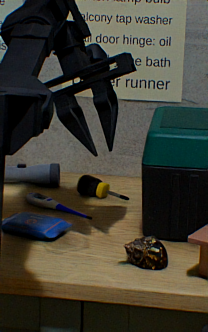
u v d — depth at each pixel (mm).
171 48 1389
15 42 962
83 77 1186
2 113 772
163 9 1373
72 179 1439
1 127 772
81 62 1078
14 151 792
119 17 1389
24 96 779
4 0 1413
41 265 1081
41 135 1475
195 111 1255
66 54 1080
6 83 866
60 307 1068
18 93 776
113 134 1088
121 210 1292
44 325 1080
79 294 1036
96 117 1448
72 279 1041
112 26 1395
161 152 1132
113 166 1469
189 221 1151
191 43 1384
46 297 1068
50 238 1172
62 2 1064
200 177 1133
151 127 1164
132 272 1067
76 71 1058
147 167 1139
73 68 1079
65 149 1475
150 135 1135
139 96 1421
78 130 1080
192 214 1147
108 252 1128
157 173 1140
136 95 1422
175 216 1152
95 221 1242
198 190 1140
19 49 946
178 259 1111
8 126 780
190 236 1030
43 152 1483
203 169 1131
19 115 791
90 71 1106
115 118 1091
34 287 1044
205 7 1364
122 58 1054
